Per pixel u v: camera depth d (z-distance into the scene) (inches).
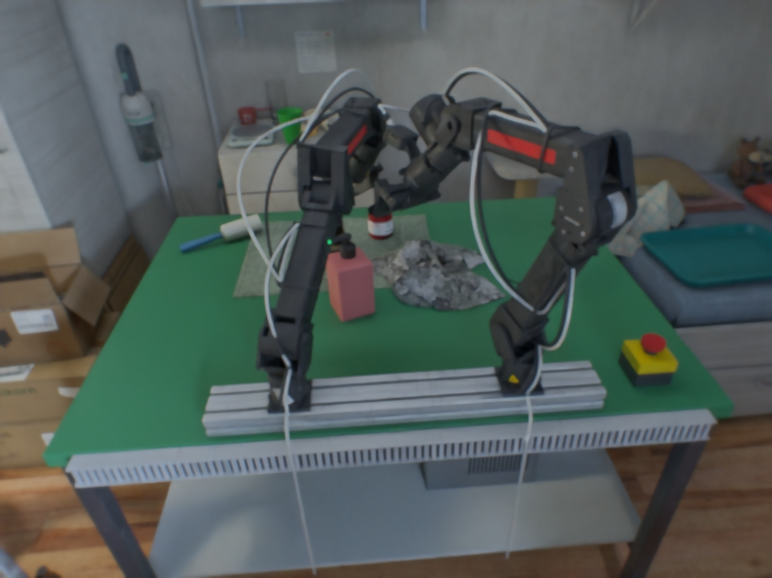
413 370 39.77
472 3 75.01
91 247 75.00
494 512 50.61
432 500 51.84
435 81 80.47
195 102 79.16
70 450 34.48
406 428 35.24
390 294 47.97
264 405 35.12
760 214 76.90
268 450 34.20
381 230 55.10
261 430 35.00
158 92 77.94
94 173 77.43
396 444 34.32
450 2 74.70
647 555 47.15
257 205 72.37
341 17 74.56
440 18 75.72
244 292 48.61
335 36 75.84
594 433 35.14
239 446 34.53
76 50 73.97
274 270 34.32
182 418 36.48
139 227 89.47
